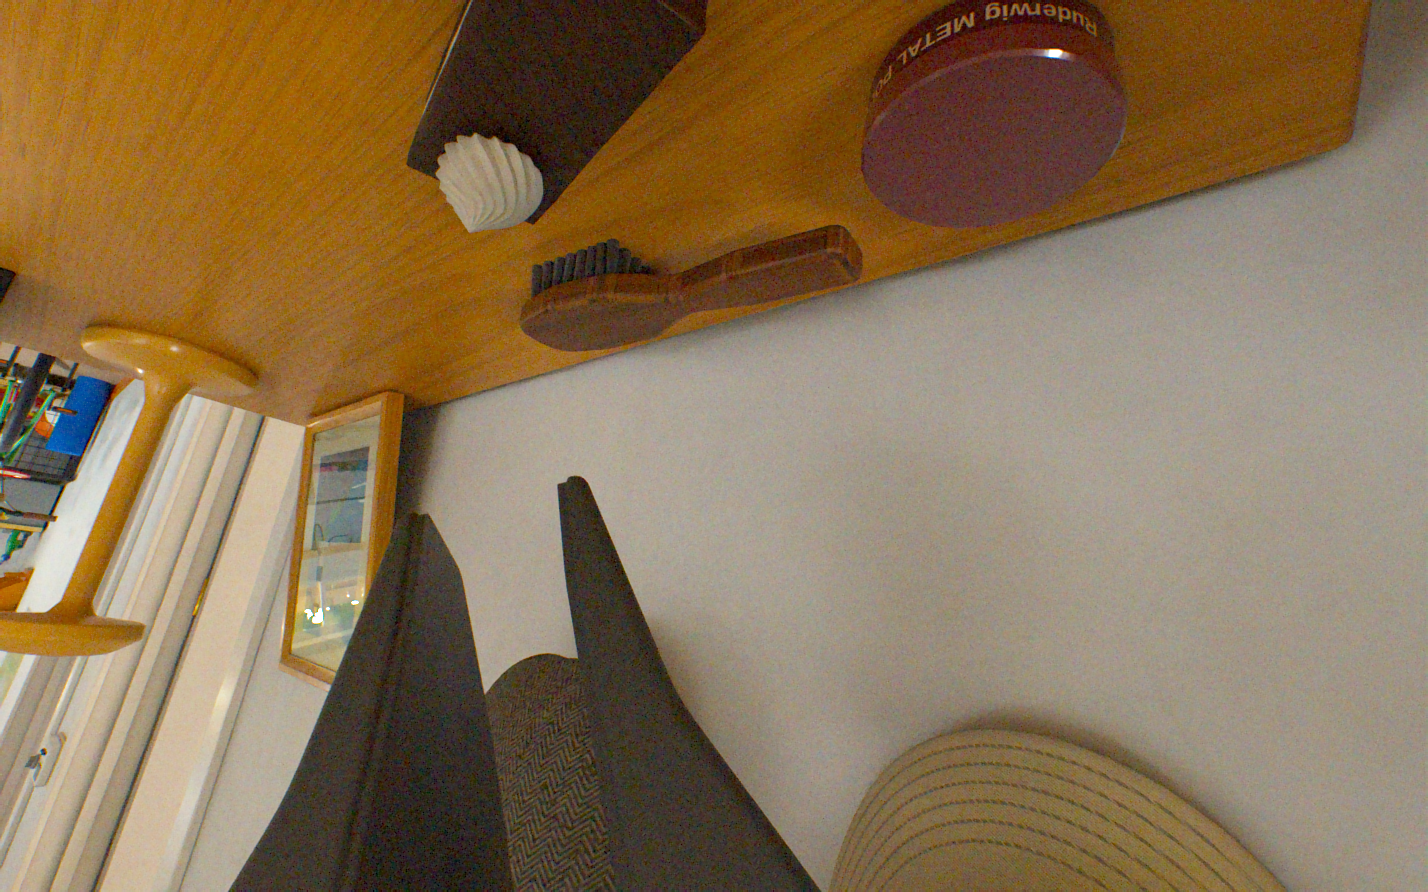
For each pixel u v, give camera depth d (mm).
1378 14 248
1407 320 216
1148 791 208
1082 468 265
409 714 53
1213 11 186
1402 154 230
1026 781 224
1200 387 247
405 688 53
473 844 61
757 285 291
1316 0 181
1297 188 247
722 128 253
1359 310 224
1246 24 189
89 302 514
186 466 1591
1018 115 193
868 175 226
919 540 302
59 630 507
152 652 1501
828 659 314
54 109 293
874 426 337
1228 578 224
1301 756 201
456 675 65
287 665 715
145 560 1513
